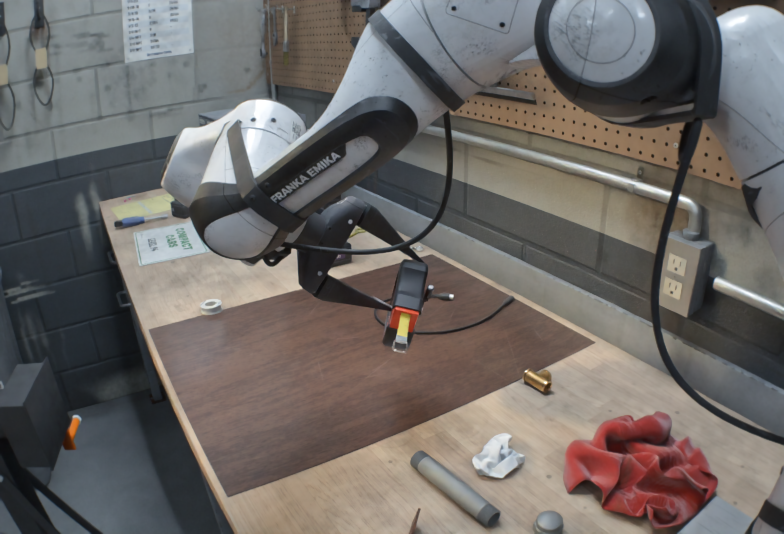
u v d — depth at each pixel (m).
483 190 1.296
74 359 2.180
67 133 1.893
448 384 0.945
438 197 1.453
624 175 0.950
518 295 1.244
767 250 0.735
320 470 0.760
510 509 0.680
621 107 0.326
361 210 0.742
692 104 0.343
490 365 0.993
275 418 0.865
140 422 2.198
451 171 0.600
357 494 0.716
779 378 0.746
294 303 1.227
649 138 0.861
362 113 0.445
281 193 0.500
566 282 1.125
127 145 2.045
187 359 1.019
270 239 0.548
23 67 1.707
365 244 1.541
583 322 1.094
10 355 1.695
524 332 1.094
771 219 0.330
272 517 0.674
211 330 1.120
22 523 1.041
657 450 0.707
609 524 0.638
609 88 0.315
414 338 1.086
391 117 0.448
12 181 1.823
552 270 1.164
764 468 0.681
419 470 0.742
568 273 1.126
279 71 2.094
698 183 0.821
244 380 0.960
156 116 2.071
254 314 1.183
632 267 0.981
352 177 0.490
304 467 0.763
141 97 2.011
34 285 1.994
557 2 0.319
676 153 0.822
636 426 0.728
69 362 2.171
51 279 2.030
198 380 0.957
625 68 0.304
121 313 2.246
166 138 2.124
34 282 1.990
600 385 0.921
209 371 0.984
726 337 0.829
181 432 2.155
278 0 1.969
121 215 1.854
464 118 1.291
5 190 1.817
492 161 1.246
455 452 0.790
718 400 0.841
